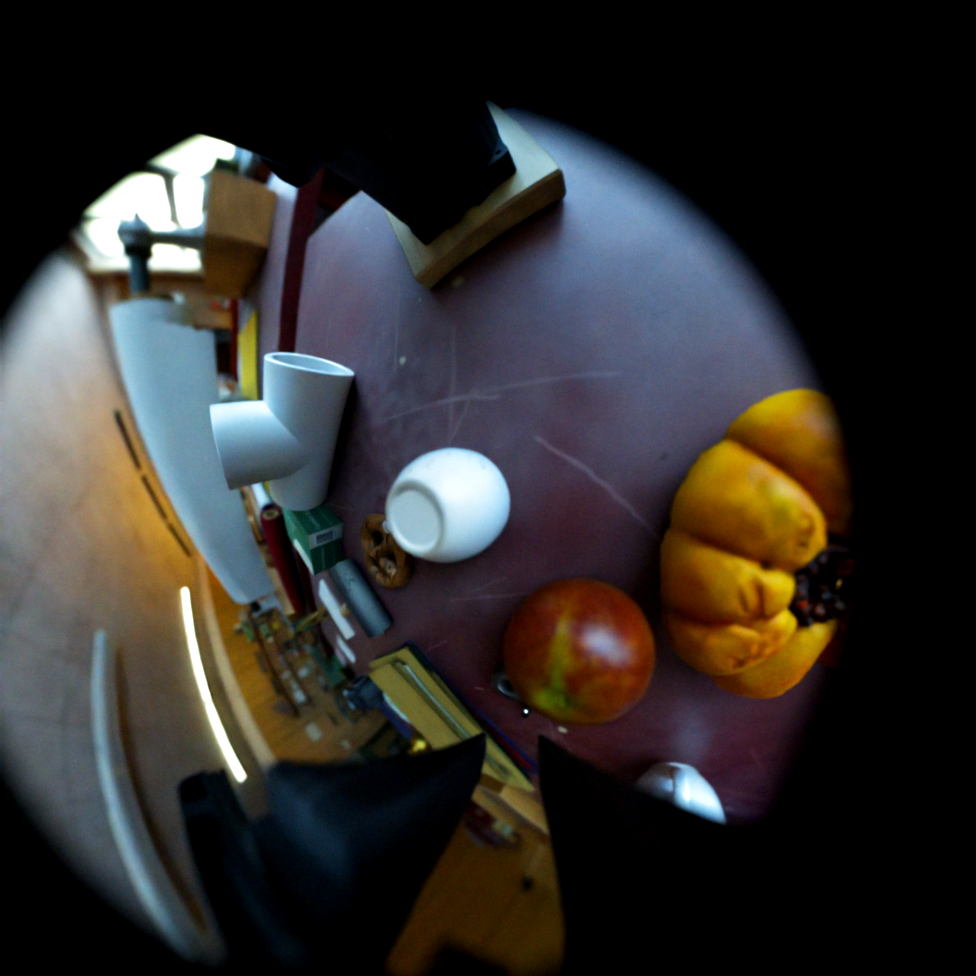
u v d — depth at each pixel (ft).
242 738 6.658
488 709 0.550
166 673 4.462
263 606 2.729
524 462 0.256
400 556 0.520
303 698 9.240
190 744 3.448
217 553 1.501
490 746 0.499
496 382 0.228
